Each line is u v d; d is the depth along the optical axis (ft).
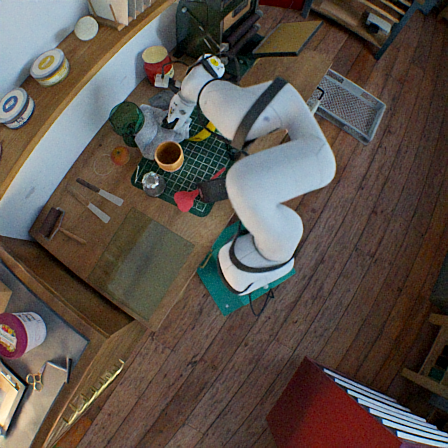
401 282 5.443
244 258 1.647
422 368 4.585
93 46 1.724
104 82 2.577
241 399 4.993
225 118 1.260
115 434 4.761
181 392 4.984
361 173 5.801
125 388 4.954
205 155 2.970
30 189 2.498
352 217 5.635
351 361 5.157
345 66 6.286
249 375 5.079
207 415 4.919
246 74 3.171
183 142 2.988
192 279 5.348
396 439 1.964
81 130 2.739
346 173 5.786
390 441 2.014
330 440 2.864
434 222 5.689
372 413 2.702
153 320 2.698
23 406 1.828
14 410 1.767
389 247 5.558
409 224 5.656
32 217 2.761
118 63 2.564
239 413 4.942
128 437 4.764
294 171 1.203
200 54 3.037
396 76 6.336
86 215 2.843
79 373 1.970
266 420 4.818
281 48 2.471
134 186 2.896
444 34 6.937
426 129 6.094
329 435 2.956
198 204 2.884
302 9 6.612
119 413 4.854
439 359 4.528
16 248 2.348
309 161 1.205
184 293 5.090
